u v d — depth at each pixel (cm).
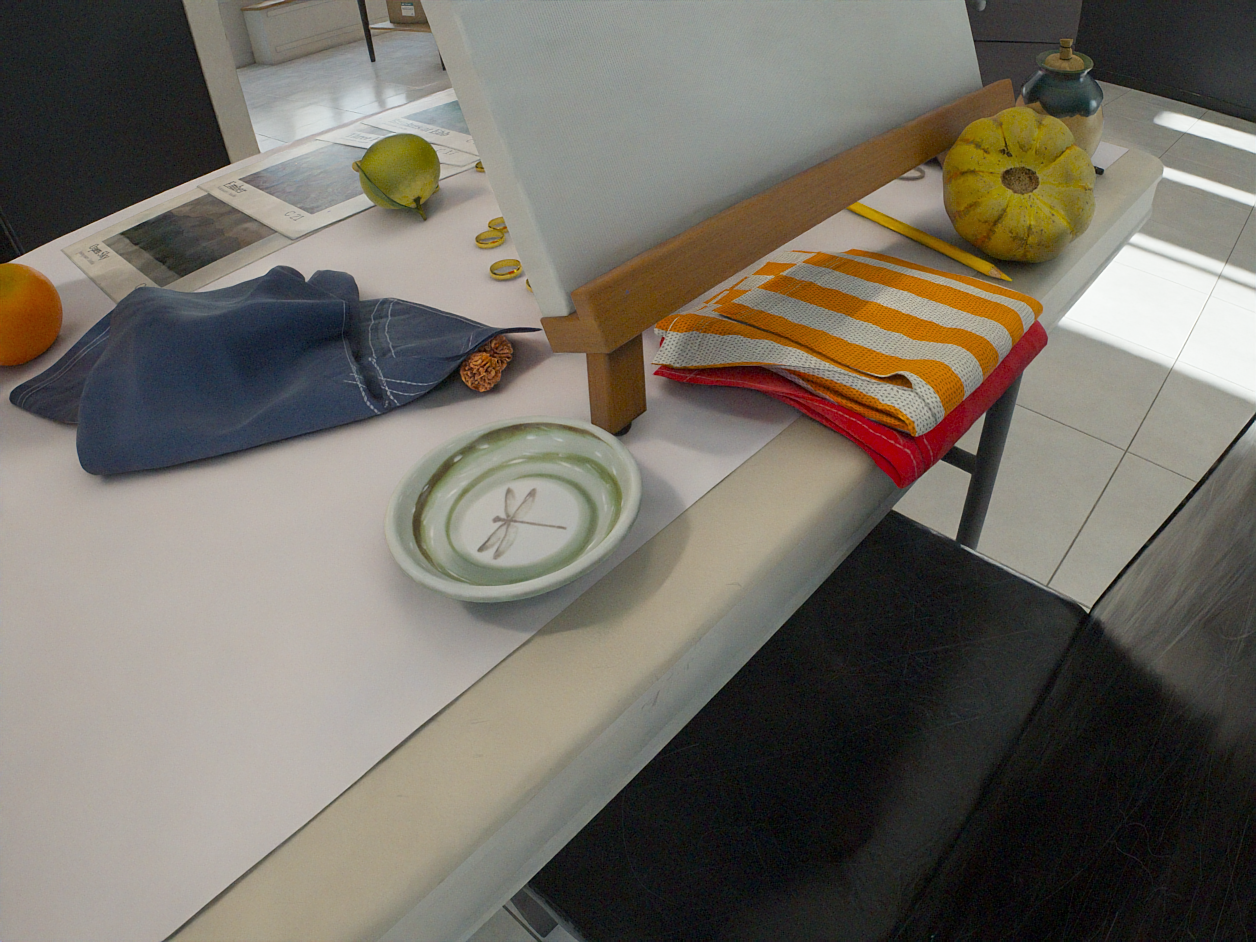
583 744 23.7
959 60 49.2
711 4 31.7
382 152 50.7
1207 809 16.2
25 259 55.3
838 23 38.7
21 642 24.9
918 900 41.5
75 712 22.7
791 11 35.7
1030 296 44.4
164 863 19.1
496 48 24.5
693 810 47.6
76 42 142.0
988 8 121.0
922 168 60.1
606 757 25.8
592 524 28.8
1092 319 188.1
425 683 24.4
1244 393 164.5
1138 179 60.6
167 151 172.1
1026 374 169.1
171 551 28.7
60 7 135.4
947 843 45.6
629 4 28.4
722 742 51.5
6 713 22.4
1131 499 138.3
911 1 44.0
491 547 28.1
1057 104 55.1
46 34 135.7
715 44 32.2
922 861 44.7
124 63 153.4
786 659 56.7
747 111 34.3
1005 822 34.6
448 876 20.5
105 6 143.4
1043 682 54.4
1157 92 378.4
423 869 20.0
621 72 28.6
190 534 29.5
